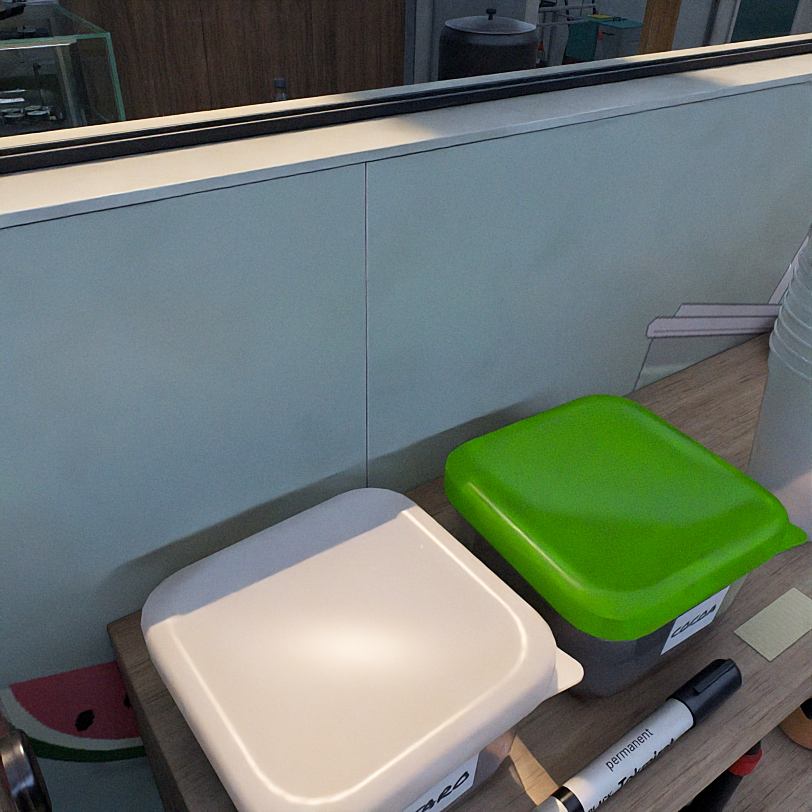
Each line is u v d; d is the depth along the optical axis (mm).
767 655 420
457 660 311
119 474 381
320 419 443
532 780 359
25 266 306
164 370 367
